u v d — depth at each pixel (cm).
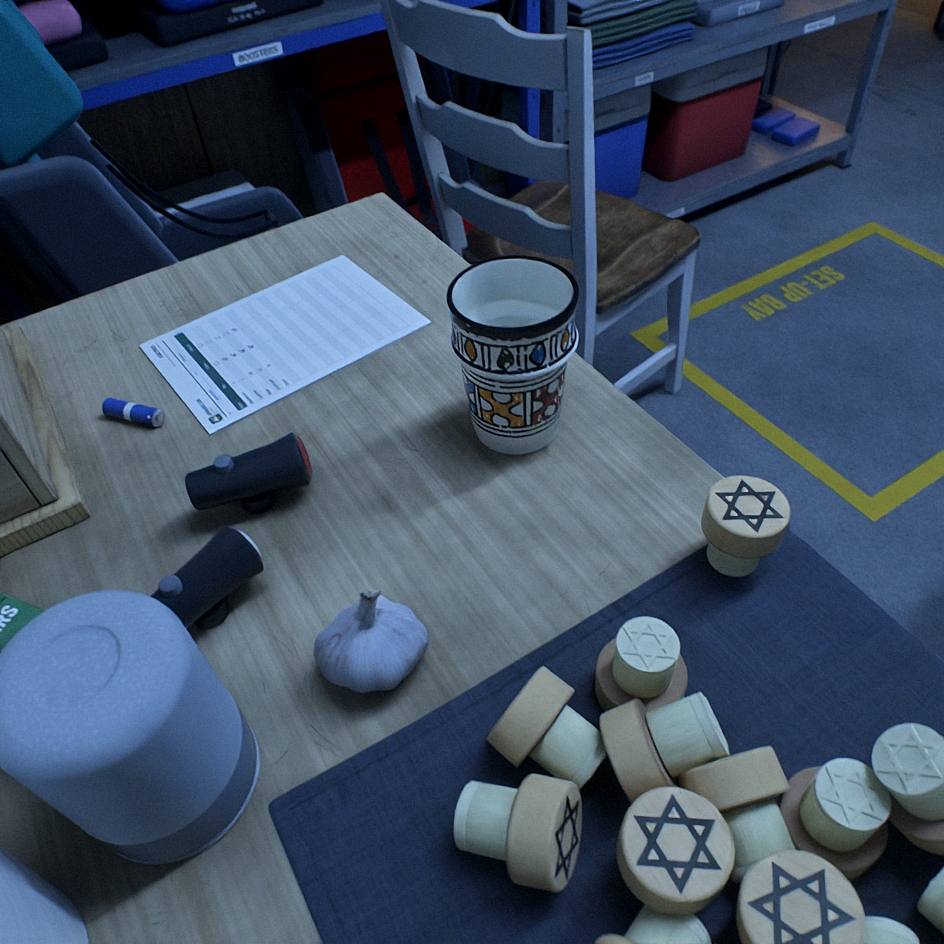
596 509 51.9
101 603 34.0
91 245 89.5
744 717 41.4
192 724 33.3
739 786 34.2
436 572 49.1
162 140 185.4
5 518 51.2
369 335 66.0
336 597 48.2
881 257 228.2
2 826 39.5
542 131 205.3
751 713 41.5
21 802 40.3
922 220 241.2
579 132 113.6
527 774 39.9
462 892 36.3
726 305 215.8
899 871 35.7
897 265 225.0
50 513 51.9
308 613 47.5
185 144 188.8
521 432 53.6
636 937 31.8
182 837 36.3
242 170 200.5
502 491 53.4
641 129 219.6
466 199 143.1
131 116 178.4
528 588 47.9
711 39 203.5
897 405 185.2
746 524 43.7
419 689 43.7
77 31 129.5
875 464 172.7
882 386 190.0
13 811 40.0
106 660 32.1
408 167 206.8
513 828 33.7
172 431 59.4
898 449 175.4
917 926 34.1
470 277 51.4
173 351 66.0
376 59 187.8
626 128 216.3
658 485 53.0
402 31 125.4
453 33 113.8
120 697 30.8
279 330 67.2
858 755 39.6
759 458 175.8
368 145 198.5
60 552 51.8
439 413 59.1
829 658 43.4
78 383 64.1
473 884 36.5
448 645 45.5
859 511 163.9
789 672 43.0
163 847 36.2
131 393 62.8
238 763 38.0
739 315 212.4
